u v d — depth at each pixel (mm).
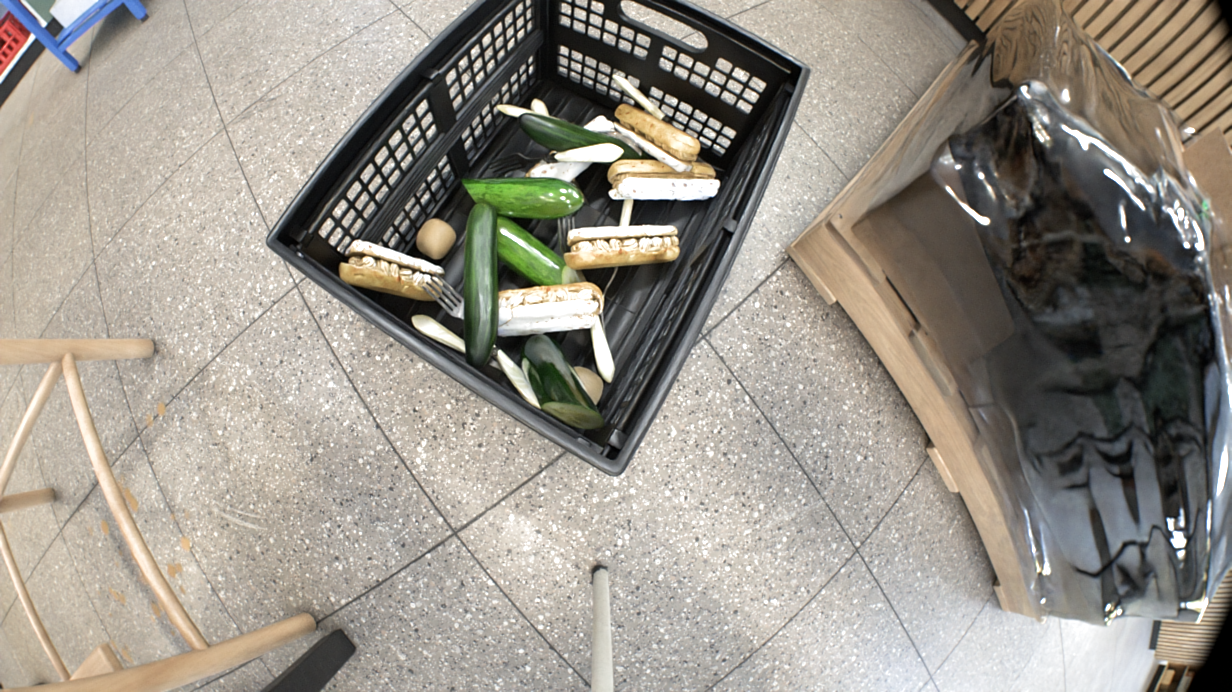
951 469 471
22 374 525
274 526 491
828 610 461
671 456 517
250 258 576
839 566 477
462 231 580
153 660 417
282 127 630
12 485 464
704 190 555
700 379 539
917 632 438
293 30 690
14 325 550
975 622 428
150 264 577
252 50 682
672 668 452
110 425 512
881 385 534
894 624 447
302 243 359
